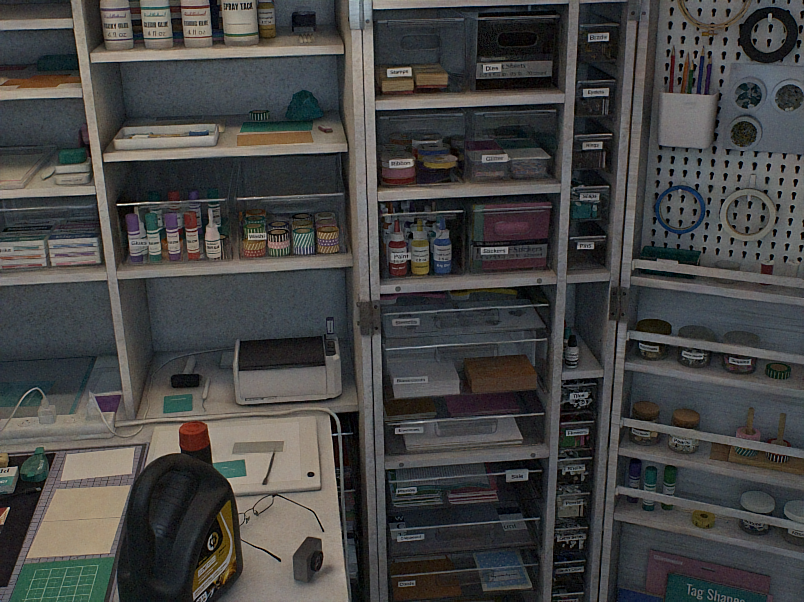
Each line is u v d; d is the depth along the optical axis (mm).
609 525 2177
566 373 2040
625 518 2157
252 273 2459
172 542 1511
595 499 2163
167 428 2114
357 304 1951
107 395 2287
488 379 2055
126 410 2169
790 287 1885
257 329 2514
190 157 1991
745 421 2090
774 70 1812
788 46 1770
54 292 2422
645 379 2148
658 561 2283
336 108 2333
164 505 1517
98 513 1840
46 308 2434
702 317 2049
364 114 1814
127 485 1926
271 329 2519
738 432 2037
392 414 2216
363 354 1972
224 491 1570
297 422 2127
